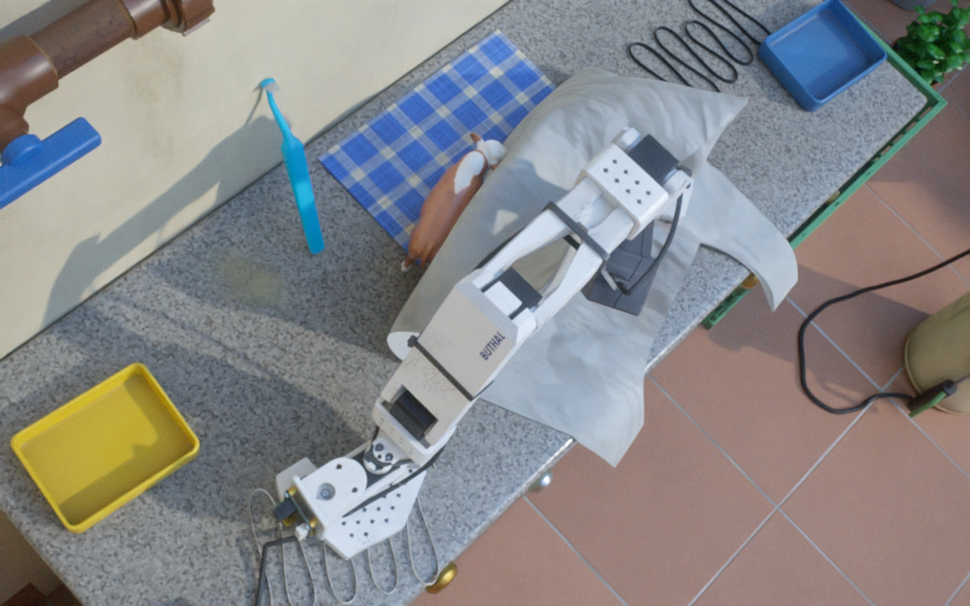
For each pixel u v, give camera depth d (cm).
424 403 76.0
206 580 83.5
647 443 181.6
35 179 53.8
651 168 74.5
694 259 102.4
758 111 110.0
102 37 57.0
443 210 90.7
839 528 183.2
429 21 98.6
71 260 82.9
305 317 92.6
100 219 81.4
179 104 77.0
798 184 107.9
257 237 94.3
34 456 83.9
